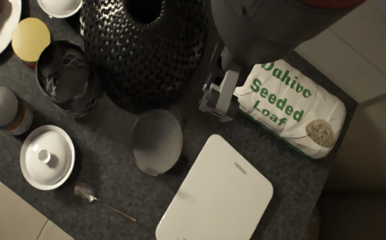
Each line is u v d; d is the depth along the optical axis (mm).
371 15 622
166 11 657
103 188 753
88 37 677
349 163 1189
